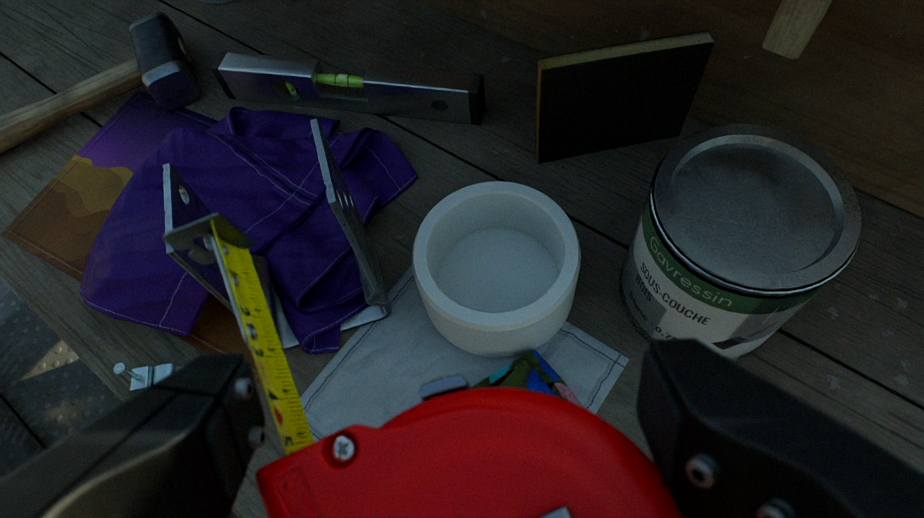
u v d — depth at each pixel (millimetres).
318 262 418
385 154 488
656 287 336
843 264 283
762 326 320
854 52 354
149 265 394
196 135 450
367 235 426
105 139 536
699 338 345
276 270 416
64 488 75
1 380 1370
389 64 546
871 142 392
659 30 433
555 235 388
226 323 429
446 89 469
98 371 421
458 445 96
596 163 467
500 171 473
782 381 370
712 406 85
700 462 83
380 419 383
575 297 413
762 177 315
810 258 289
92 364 424
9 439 1295
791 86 399
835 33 352
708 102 455
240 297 126
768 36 330
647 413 103
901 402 355
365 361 404
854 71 363
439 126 503
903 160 387
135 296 396
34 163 532
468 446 96
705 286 296
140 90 565
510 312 348
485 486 93
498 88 517
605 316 403
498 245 426
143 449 82
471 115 489
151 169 443
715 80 435
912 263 399
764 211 304
